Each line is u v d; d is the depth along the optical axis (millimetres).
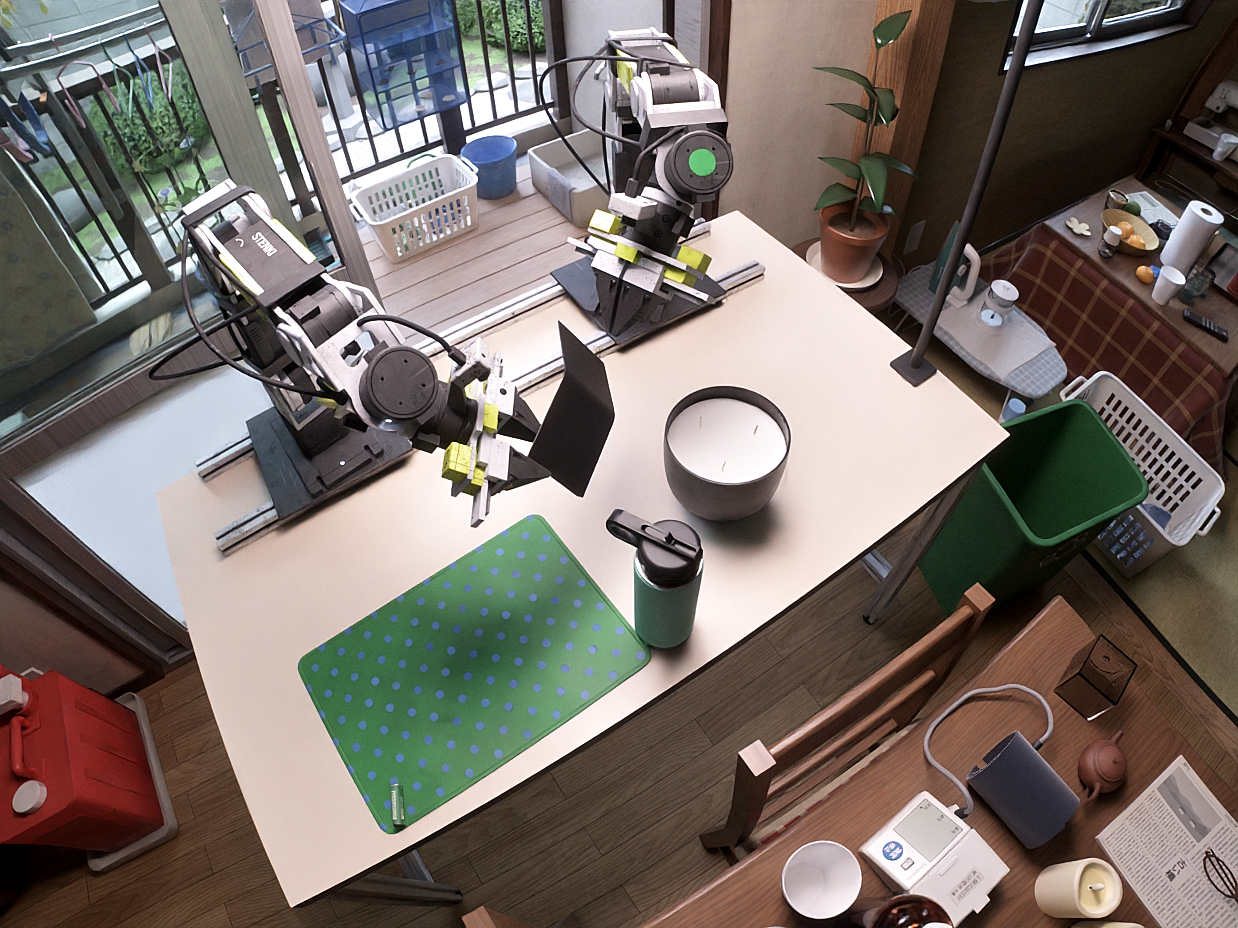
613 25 2331
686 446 902
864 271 1598
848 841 778
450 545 968
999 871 686
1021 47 660
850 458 1037
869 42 1437
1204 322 1737
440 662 866
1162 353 1805
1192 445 1821
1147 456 1863
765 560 942
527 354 1179
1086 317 2018
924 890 684
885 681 786
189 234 628
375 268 2544
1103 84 2175
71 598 1282
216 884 1299
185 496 1026
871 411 1089
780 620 1692
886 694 837
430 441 648
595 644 878
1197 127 2581
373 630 892
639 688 844
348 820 744
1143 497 1280
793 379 1132
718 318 1219
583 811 1437
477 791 770
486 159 2803
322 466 997
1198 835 720
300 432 959
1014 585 1489
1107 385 1838
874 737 1137
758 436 909
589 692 841
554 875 1353
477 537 975
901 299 2067
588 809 1440
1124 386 1785
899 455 1038
